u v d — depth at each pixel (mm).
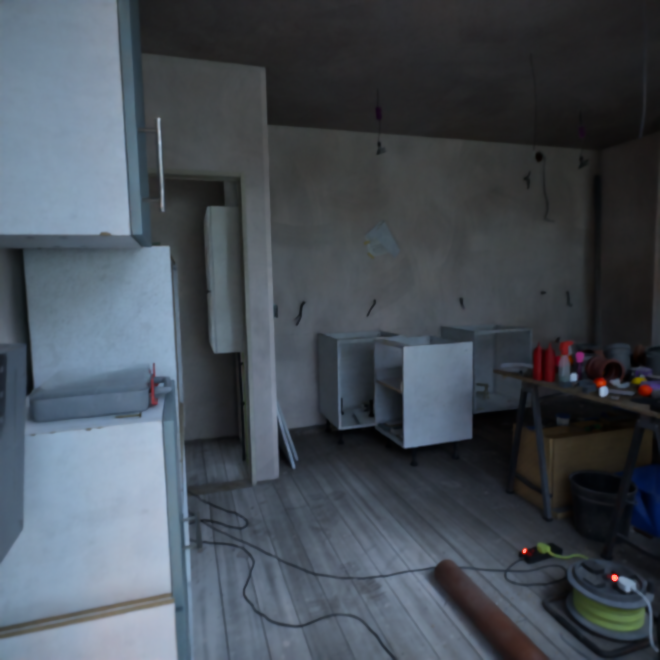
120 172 843
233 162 2899
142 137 1000
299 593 2017
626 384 2376
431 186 4451
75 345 1165
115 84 829
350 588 2042
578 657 1643
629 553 2253
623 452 2765
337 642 1738
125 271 1184
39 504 790
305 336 4203
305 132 4056
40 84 796
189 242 3847
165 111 2762
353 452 3674
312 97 3402
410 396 3292
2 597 784
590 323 5151
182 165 2813
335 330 4282
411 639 1742
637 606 1672
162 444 843
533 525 2528
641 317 4641
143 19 2362
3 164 789
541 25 2504
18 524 740
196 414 3975
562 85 3292
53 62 799
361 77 3089
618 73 3118
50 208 815
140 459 833
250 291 2993
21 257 1198
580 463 2674
